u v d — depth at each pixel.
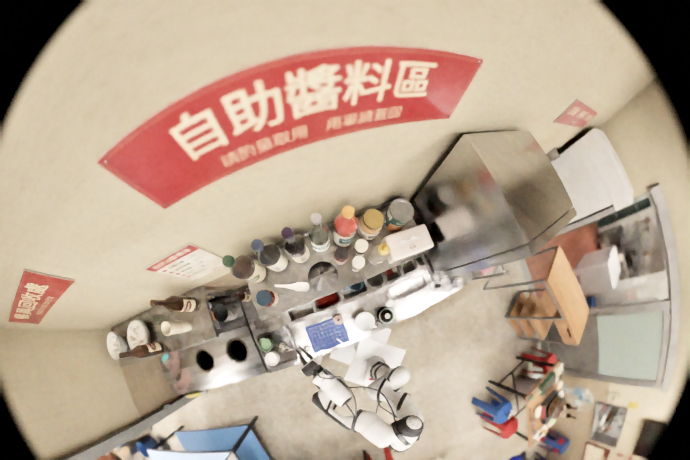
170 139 0.202
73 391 0.294
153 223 0.341
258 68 0.175
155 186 0.258
